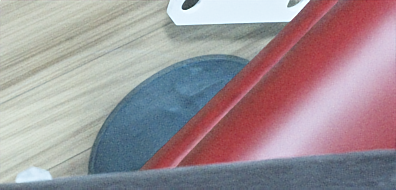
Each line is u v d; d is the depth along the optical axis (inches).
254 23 9.98
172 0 8.67
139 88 9.66
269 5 9.36
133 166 10.39
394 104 4.60
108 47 9.08
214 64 10.05
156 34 9.31
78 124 9.52
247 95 4.87
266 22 10.07
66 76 9.02
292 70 4.70
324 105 4.55
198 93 10.20
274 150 4.49
